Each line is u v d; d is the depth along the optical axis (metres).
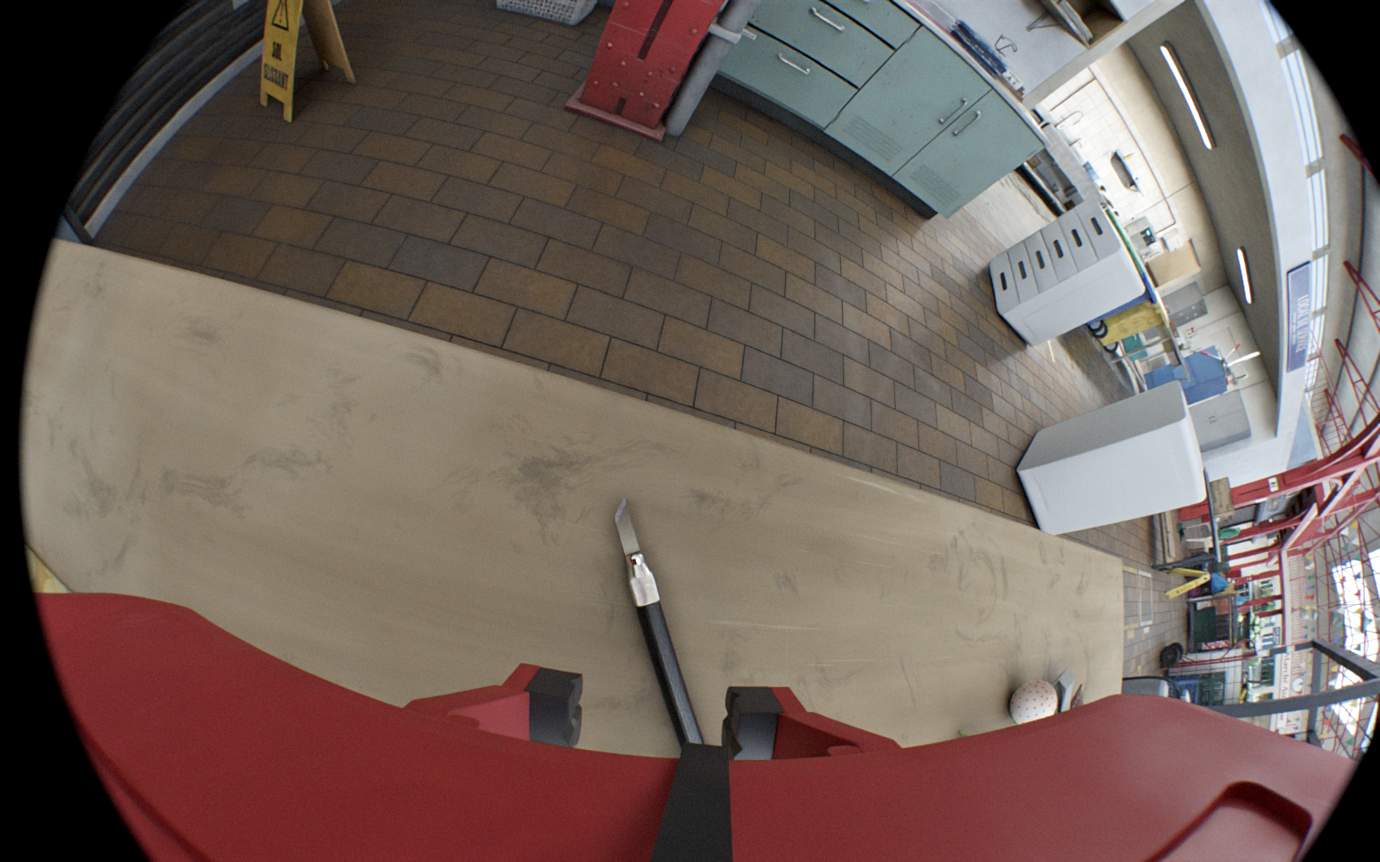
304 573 0.104
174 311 0.084
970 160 1.683
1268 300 2.684
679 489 0.180
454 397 0.147
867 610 0.209
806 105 1.610
